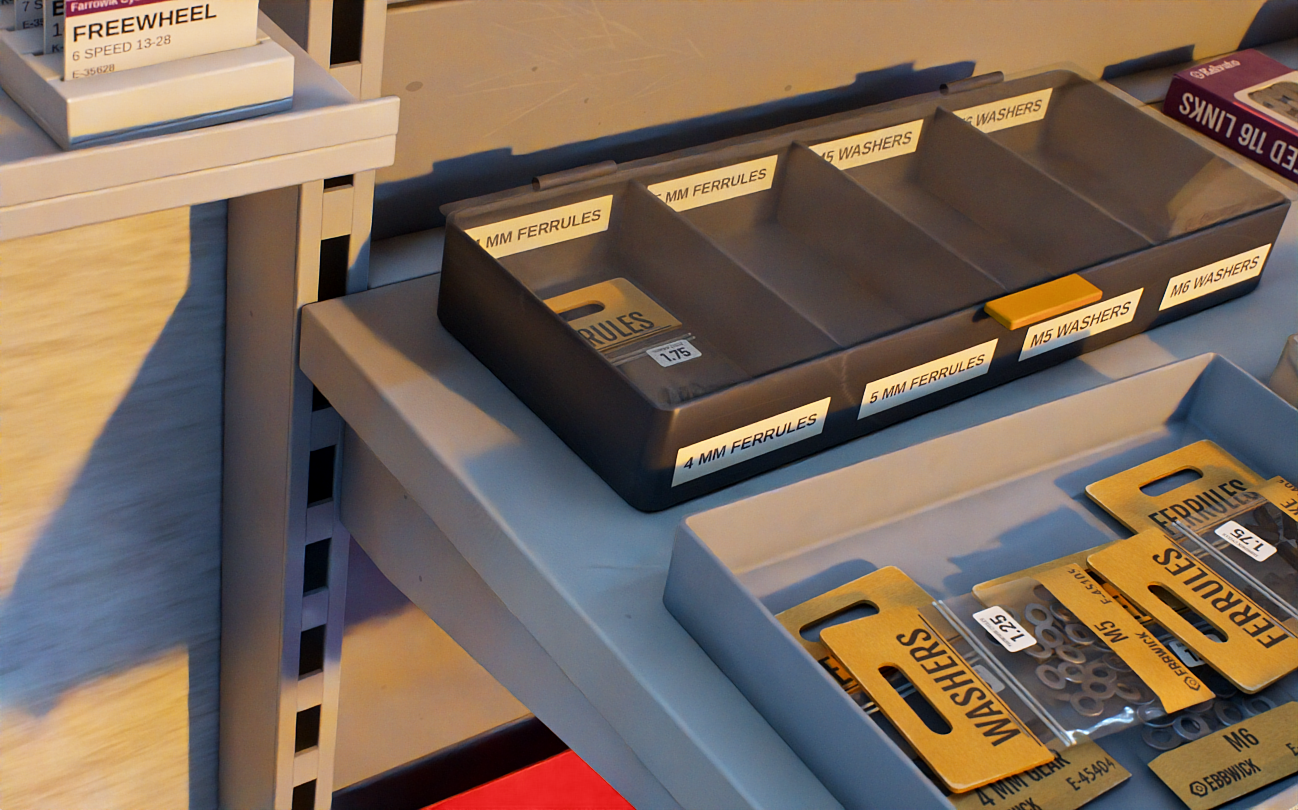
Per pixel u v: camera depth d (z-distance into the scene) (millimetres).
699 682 555
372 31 636
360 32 636
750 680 546
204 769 905
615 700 568
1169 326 768
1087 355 740
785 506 587
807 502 593
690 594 563
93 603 799
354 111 541
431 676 916
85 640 808
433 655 907
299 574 771
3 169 484
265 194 684
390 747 929
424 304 698
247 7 539
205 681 869
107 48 517
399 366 663
